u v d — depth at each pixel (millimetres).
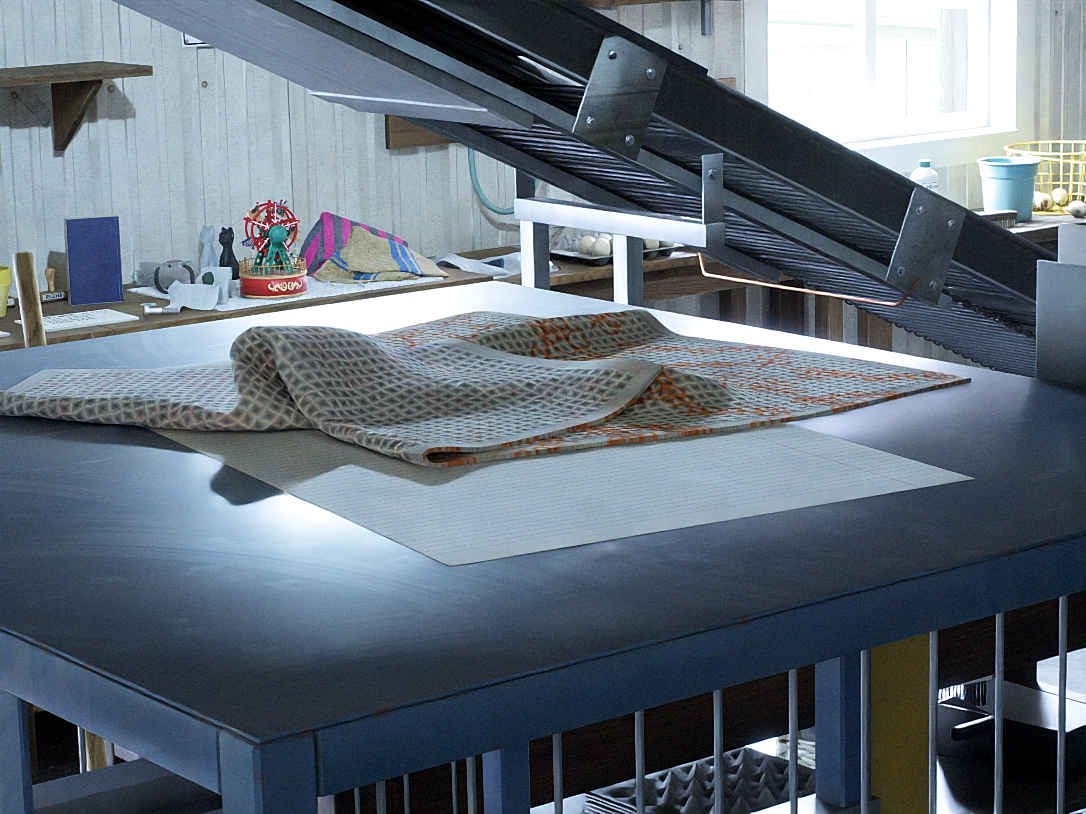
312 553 1158
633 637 1024
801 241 4363
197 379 1518
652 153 4125
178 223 6014
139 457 1350
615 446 1346
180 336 1685
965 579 1121
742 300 6958
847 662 1592
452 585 1102
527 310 1746
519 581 1105
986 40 7591
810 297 7191
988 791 4207
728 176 4697
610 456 1324
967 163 7474
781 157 4260
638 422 1388
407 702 954
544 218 4484
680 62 4097
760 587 1087
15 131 5742
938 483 1252
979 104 7611
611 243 6220
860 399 1432
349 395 1401
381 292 5739
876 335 6825
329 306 1781
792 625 1064
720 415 1400
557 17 3953
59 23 5765
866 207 4388
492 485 1271
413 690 966
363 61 3843
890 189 4415
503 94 3914
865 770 1131
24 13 5712
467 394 1420
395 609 1069
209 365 1558
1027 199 7212
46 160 5796
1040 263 1478
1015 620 3948
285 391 1410
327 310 1766
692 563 1126
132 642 1034
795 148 4275
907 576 1100
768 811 1604
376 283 5816
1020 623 3956
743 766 3965
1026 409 1409
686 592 1083
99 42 5811
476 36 4421
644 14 6731
